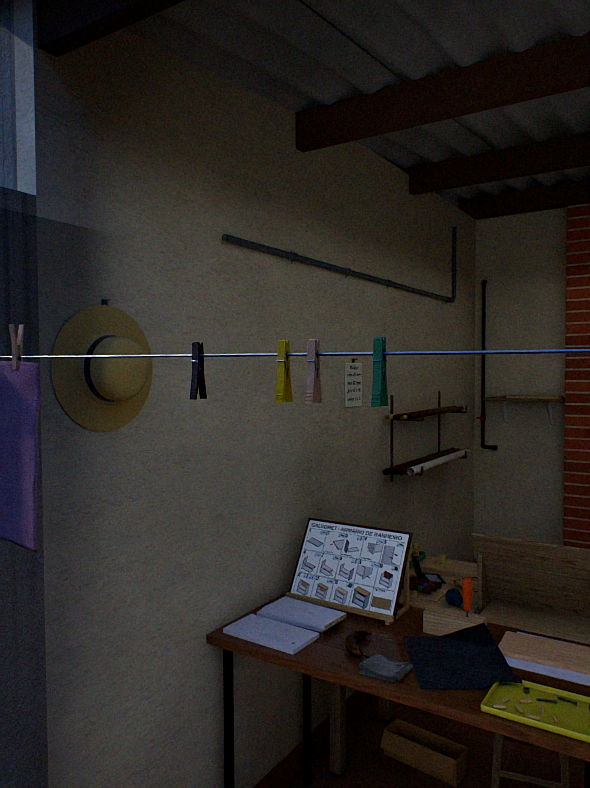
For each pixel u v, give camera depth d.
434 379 3.812
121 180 1.730
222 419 2.115
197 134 1.987
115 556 1.734
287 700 2.484
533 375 4.279
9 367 0.995
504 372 4.385
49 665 1.562
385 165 3.171
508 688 1.688
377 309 3.120
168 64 1.874
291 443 2.478
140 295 1.796
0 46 1.567
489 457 4.463
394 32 1.890
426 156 3.210
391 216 3.243
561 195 4.070
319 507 2.671
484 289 4.401
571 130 2.921
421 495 3.663
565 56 1.921
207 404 2.049
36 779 1.536
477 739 2.805
